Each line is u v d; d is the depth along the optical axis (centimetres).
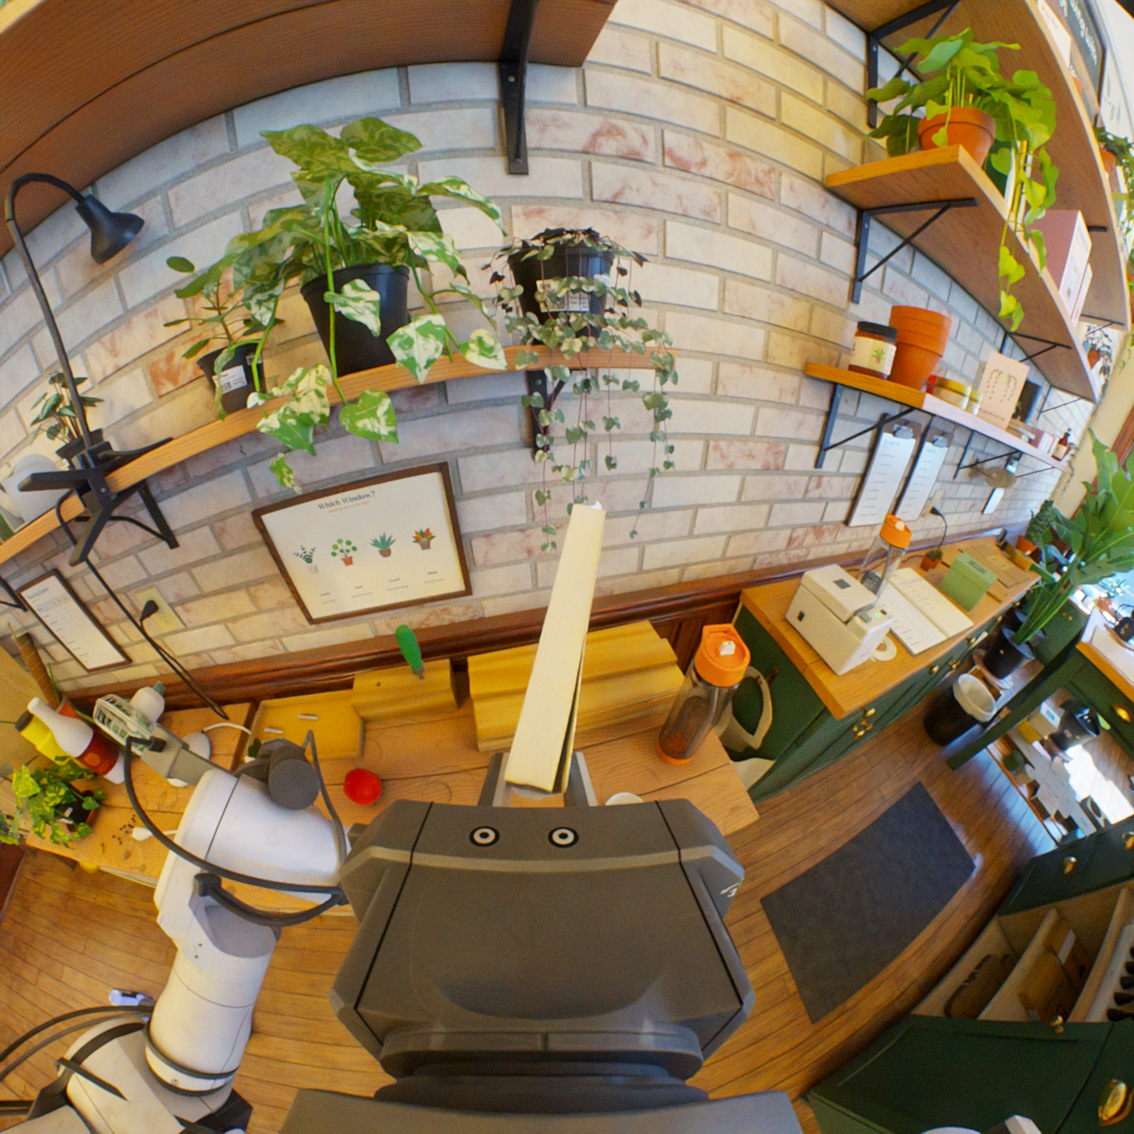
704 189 24.7
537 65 13.2
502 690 57.6
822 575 54.6
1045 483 84.1
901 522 44.1
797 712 58.3
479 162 21.8
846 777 107.5
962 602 58.4
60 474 14.2
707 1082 41.8
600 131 19.7
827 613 51.9
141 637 52.4
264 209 19.7
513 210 26.6
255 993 11.9
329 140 10.9
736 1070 42.3
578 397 44.9
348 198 21.9
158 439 32.8
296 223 13.0
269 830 16.2
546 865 7.3
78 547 17.3
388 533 52.3
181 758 20.2
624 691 57.2
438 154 20.5
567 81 14.8
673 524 61.9
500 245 29.5
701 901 5.7
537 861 7.3
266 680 65.5
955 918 48.6
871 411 49.5
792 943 67.8
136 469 20.6
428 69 12.4
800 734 58.3
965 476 66.7
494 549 58.9
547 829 8.5
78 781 44.2
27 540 18.5
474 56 11.6
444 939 5.2
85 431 16.6
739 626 76.0
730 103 15.2
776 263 31.5
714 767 50.7
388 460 45.6
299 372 17.9
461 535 55.1
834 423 50.4
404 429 43.3
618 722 59.8
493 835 8.2
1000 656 104.8
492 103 16.6
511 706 56.8
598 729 59.1
